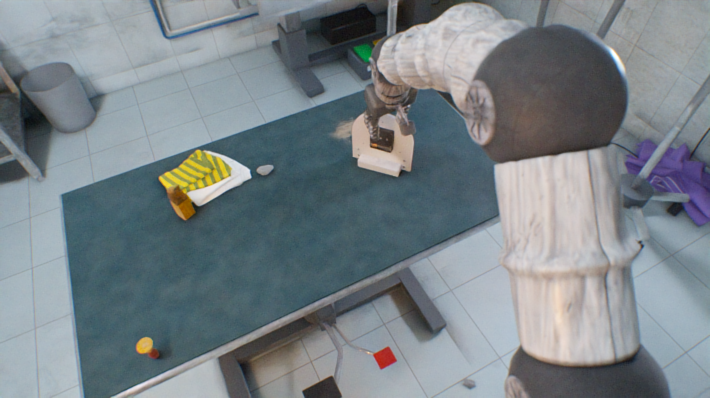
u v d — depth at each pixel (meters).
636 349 0.299
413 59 0.498
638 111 2.142
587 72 0.270
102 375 0.821
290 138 1.219
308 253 0.981
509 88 0.284
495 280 1.723
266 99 2.475
